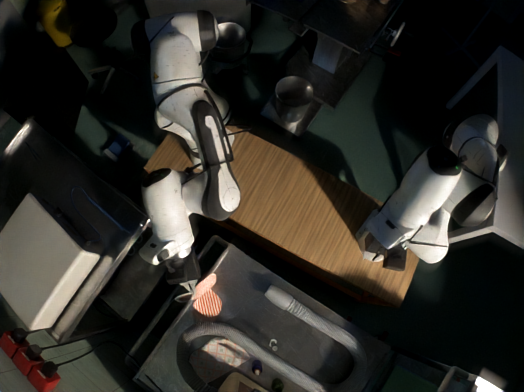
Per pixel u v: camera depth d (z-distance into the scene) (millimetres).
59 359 741
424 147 1917
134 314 1254
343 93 1944
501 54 1326
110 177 1813
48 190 886
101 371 854
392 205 531
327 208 1212
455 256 1686
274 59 2115
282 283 1045
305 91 1806
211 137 591
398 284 1118
